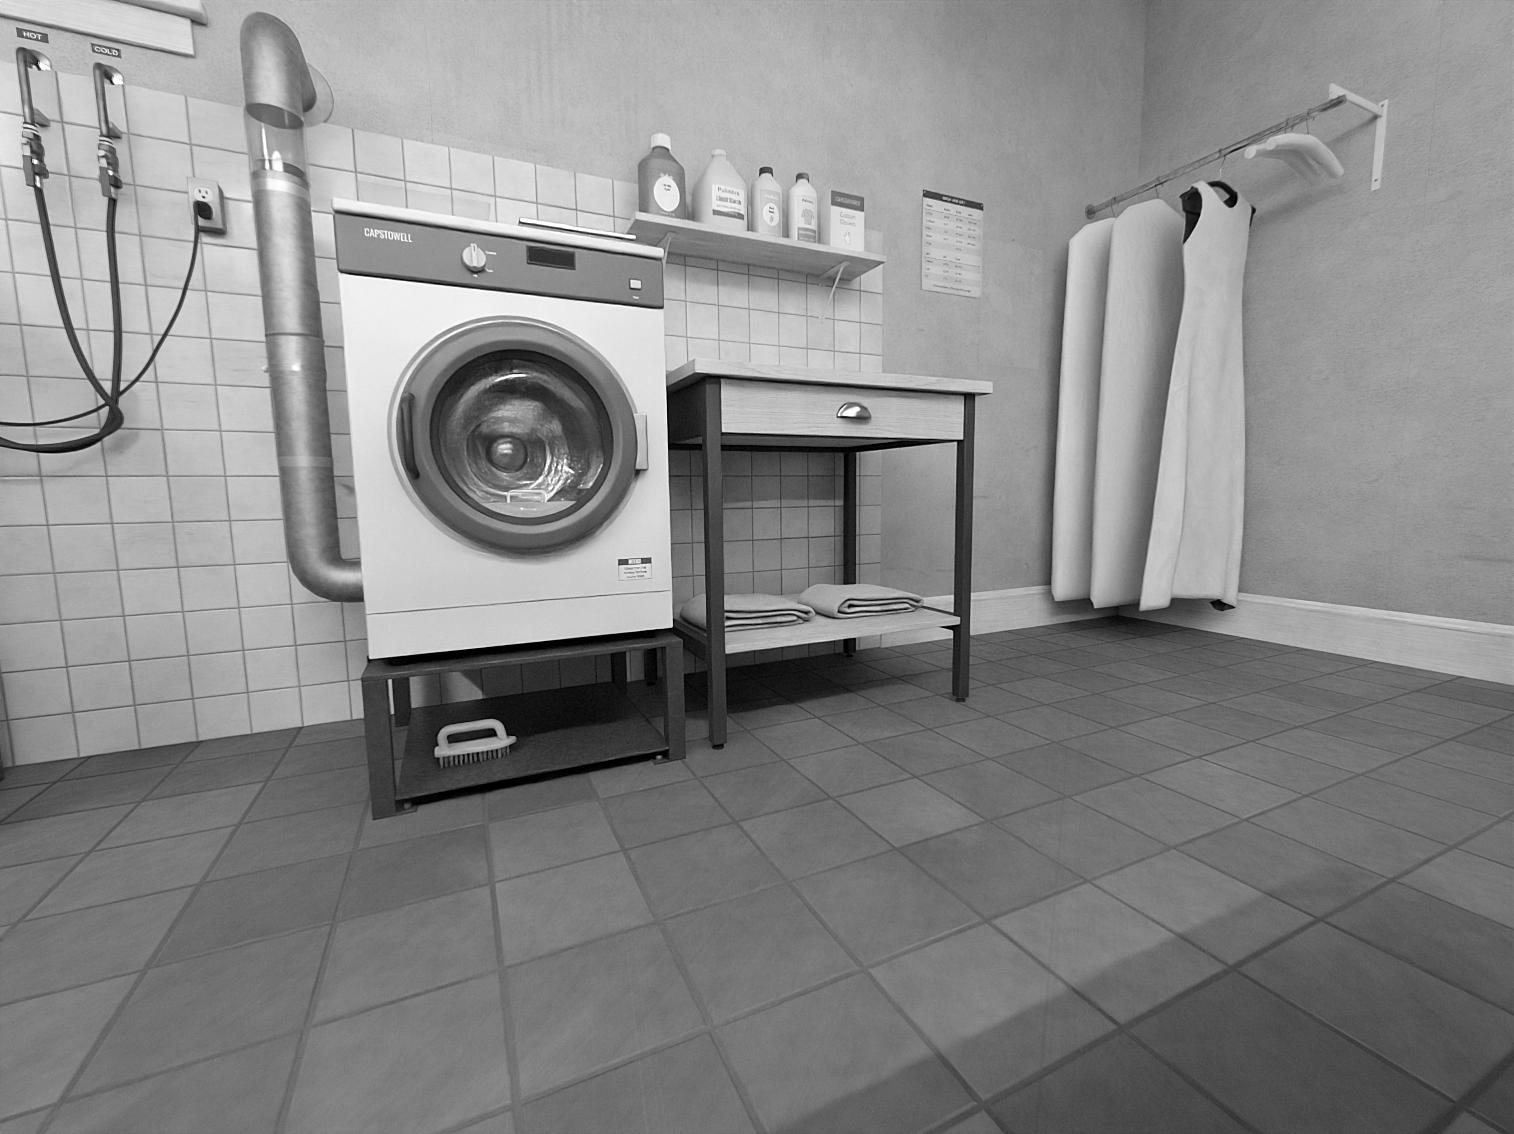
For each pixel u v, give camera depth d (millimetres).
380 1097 664
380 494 1211
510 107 1822
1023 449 2787
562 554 1364
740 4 2076
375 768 1226
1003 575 2806
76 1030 753
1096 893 983
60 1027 757
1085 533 2753
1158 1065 689
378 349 1188
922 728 1673
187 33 1508
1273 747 1525
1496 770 1386
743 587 2268
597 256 1332
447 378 1207
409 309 1203
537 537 1297
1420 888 985
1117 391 2511
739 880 1028
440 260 1212
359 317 1171
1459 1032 726
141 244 1515
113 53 1467
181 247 1544
